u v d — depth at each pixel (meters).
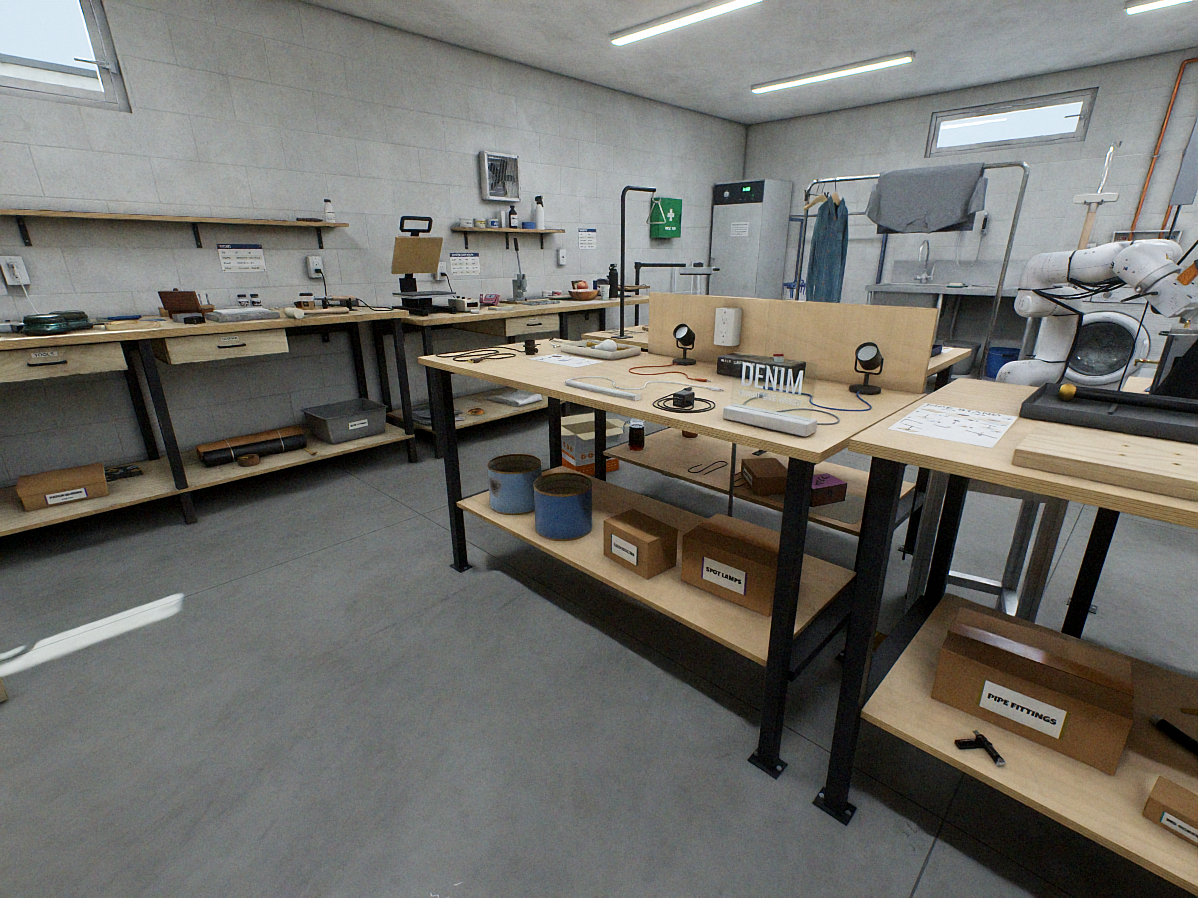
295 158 3.251
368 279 3.682
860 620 1.181
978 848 1.276
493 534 2.640
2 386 2.645
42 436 2.774
